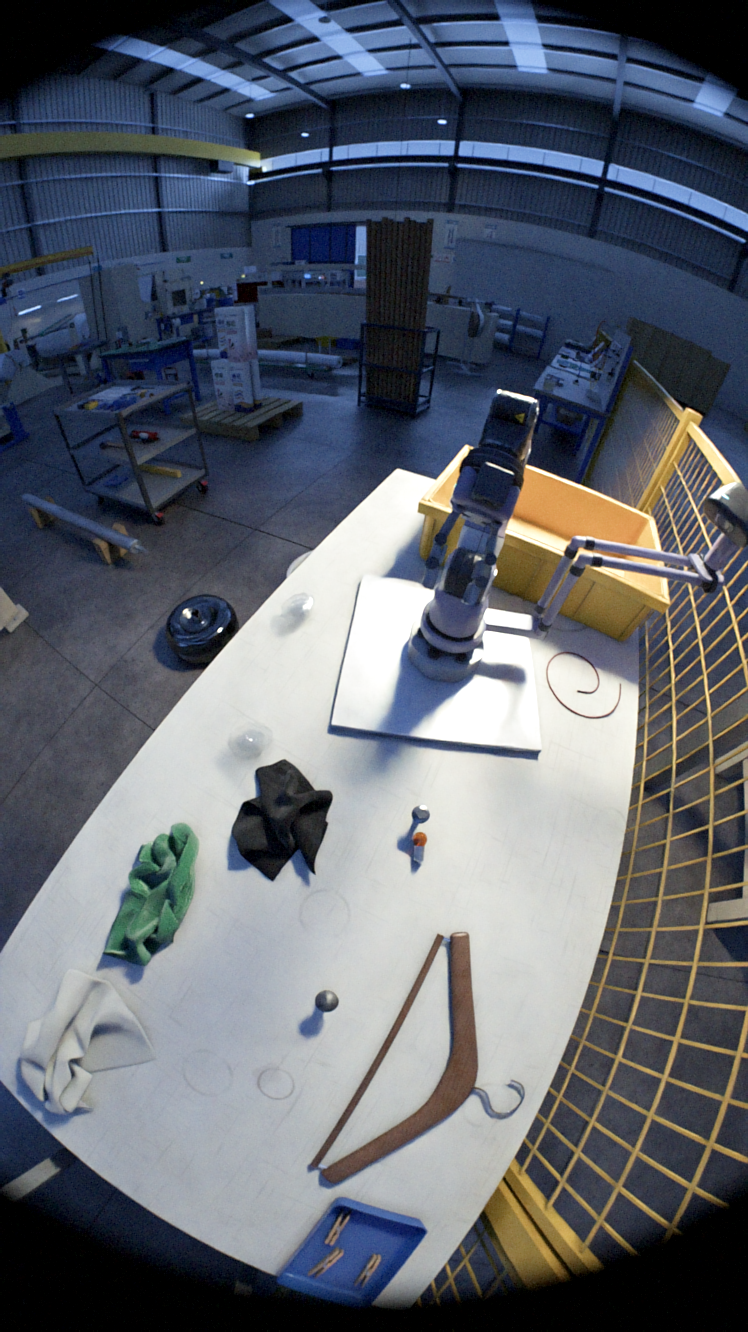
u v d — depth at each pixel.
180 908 0.432
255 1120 0.267
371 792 0.589
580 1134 0.551
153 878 0.459
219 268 12.861
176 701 1.498
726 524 0.374
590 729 0.675
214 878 0.484
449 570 0.558
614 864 0.516
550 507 1.024
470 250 6.056
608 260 8.972
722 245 6.202
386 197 10.205
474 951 0.442
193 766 0.589
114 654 1.614
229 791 0.570
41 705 1.406
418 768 0.618
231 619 1.608
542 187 7.829
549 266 5.646
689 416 0.869
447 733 0.644
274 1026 0.362
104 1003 0.321
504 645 0.770
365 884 0.500
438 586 0.630
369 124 7.460
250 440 3.047
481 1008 0.389
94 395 1.953
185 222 9.880
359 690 0.686
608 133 4.973
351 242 12.235
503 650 0.762
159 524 2.222
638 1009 0.820
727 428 7.266
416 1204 0.187
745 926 0.938
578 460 3.339
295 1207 0.177
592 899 0.483
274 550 2.113
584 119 4.877
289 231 12.482
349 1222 0.163
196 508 2.362
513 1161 0.255
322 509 2.389
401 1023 0.369
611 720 0.689
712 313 8.300
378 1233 0.151
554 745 0.653
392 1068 0.334
